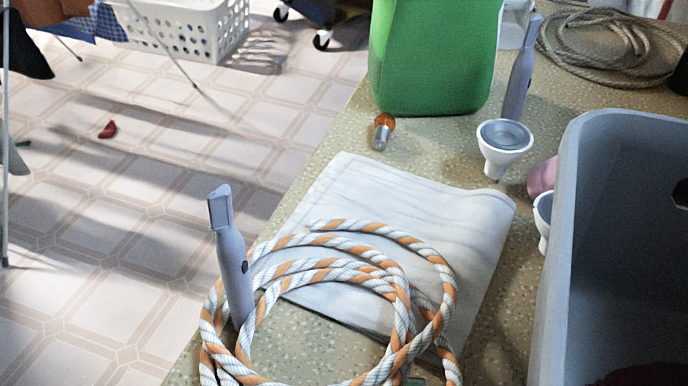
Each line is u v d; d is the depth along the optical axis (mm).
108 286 1529
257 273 453
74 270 1567
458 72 572
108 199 1771
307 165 556
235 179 1843
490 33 551
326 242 468
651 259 405
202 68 2332
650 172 367
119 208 1743
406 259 465
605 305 434
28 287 1525
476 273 446
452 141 585
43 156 1919
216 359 381
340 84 2253
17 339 1409
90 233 1667
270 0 2793
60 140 1983
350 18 2412
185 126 2047
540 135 594
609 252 413
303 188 532
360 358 404
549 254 278
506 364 402
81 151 1940
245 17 2476
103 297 1503
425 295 426
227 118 2084
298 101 2166
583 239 414
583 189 386
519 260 471
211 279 1549
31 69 1487
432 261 447
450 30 541
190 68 2332
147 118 2080
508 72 683
